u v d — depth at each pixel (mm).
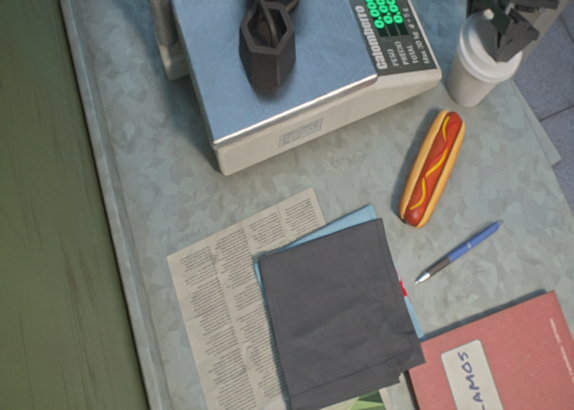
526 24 543
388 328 603
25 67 445
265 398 588
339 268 622
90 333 419
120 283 576
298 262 618
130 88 692
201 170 662
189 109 686
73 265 424
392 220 649
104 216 590
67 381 342
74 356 368
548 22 1151
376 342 599
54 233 399
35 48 495
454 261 637
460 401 577
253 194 655
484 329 599
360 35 585
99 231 546
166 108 685
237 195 654
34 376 294
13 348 278
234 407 585
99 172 595
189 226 642
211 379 593
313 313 607
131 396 490
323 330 602
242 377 594
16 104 394
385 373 591
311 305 609
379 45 628
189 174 661
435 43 721
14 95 395
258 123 552
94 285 470
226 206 650
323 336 600
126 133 674
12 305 292
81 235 473
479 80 626
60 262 394
